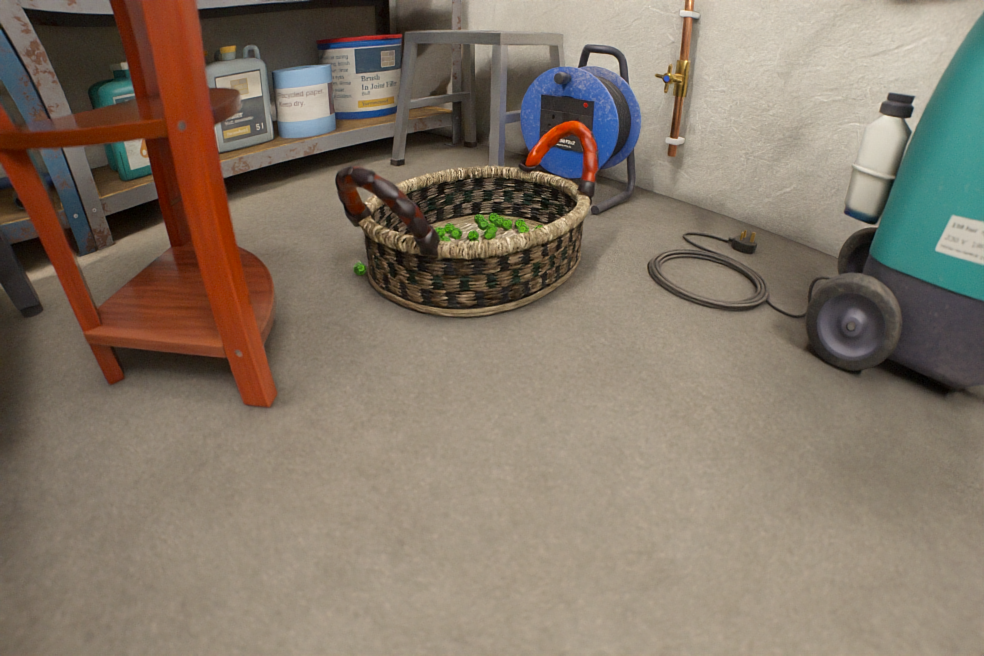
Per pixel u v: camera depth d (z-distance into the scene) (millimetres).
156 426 535
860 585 367
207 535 417
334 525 445
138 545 394
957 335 532
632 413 585
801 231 1046
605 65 1242
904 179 531
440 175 972
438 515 461
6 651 312
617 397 609
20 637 319
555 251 780
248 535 424
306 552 416
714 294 834
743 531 435
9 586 349
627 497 480
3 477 443
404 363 661
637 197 1255
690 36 1011
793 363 666
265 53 1460
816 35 840
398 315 759
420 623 365
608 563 416
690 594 382
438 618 370
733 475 497
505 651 346
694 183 1207
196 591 365
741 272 902
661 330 736
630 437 551
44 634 320
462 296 730
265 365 561
